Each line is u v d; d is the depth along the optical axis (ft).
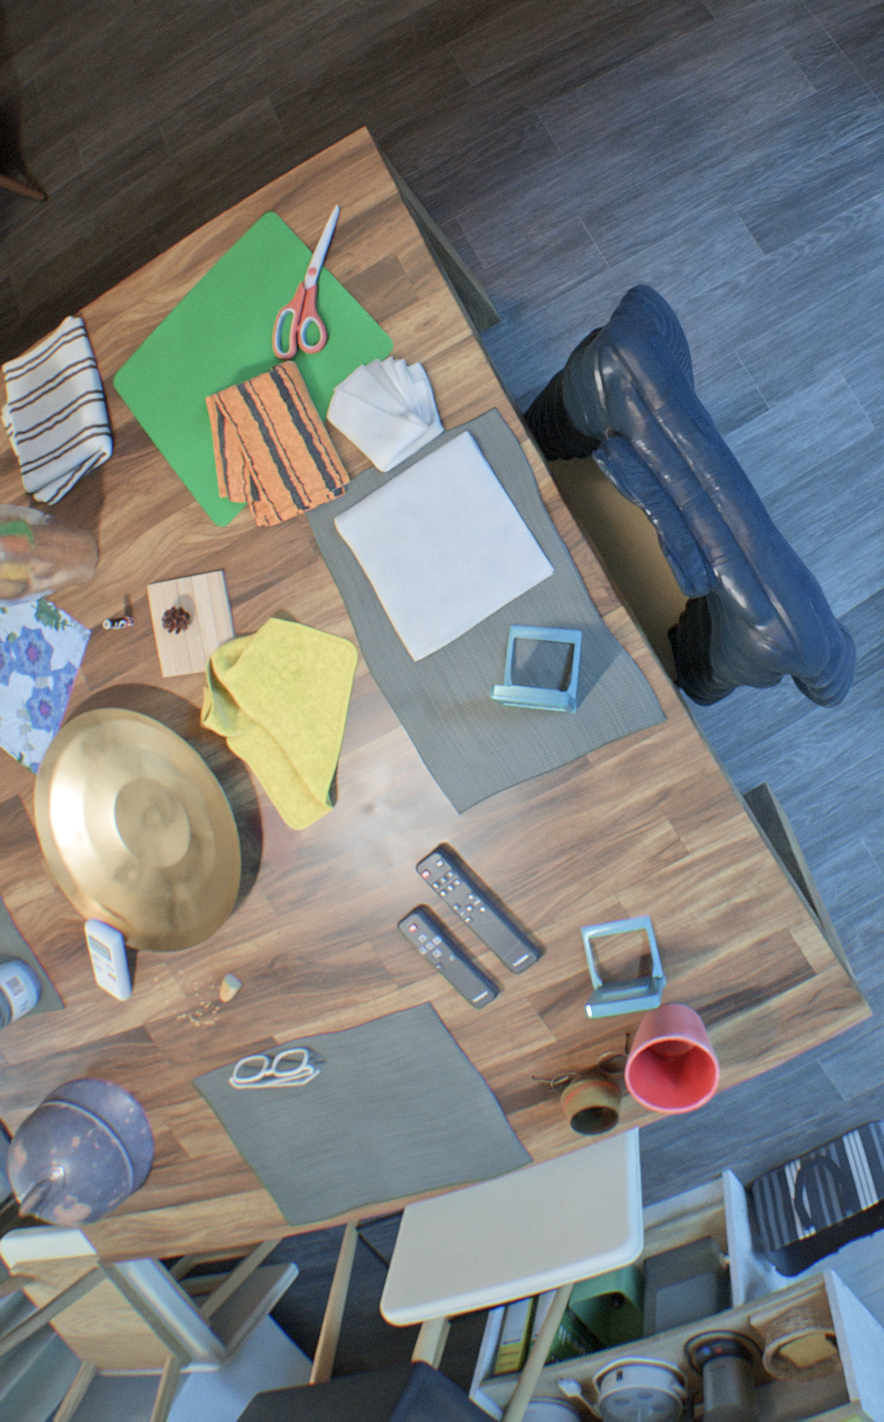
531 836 2.755
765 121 5.948
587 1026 2.597
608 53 6.099
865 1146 4.260
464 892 2.662
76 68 6.326
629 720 2.819
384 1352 4.054
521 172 5.924
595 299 5.721
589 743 2.808
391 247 3.197
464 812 2.777
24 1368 2.556
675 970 2.637
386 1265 3.594
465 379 3.085
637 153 5.925
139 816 2.768
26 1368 2.566
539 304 5.727
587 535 3.079
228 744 2.838
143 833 2.754
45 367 3.109
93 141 6.156
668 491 2.808
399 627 2.891
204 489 3.024
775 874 2.701
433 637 2.881
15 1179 1.987
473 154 5.967
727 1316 3.091
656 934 2.668
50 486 3.005
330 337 3.125
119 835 2.751
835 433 5.495
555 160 5.934
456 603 2.904
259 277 3.185
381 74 6.137
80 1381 2.396
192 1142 2.468
